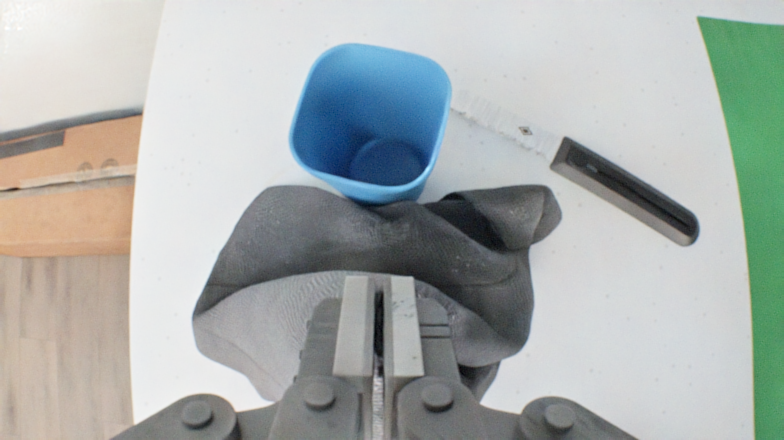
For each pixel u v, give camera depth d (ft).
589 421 0.211
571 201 0.929
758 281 0.865
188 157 0.995
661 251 0.898
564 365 0.871
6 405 3.873
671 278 0.886
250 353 0.733
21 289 4.096
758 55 0.964
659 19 0.996
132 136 3.352
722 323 0.859
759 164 0.913
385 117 0.867
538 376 0.870
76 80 2.943
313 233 0.822
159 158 1.000
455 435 0.207
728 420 0.817
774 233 0.881
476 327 0.618
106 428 3.789
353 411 0.221
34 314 4.037
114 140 3.356
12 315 4.050
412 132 0.887
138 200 0.985
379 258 0.742
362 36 1.023
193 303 0.935
